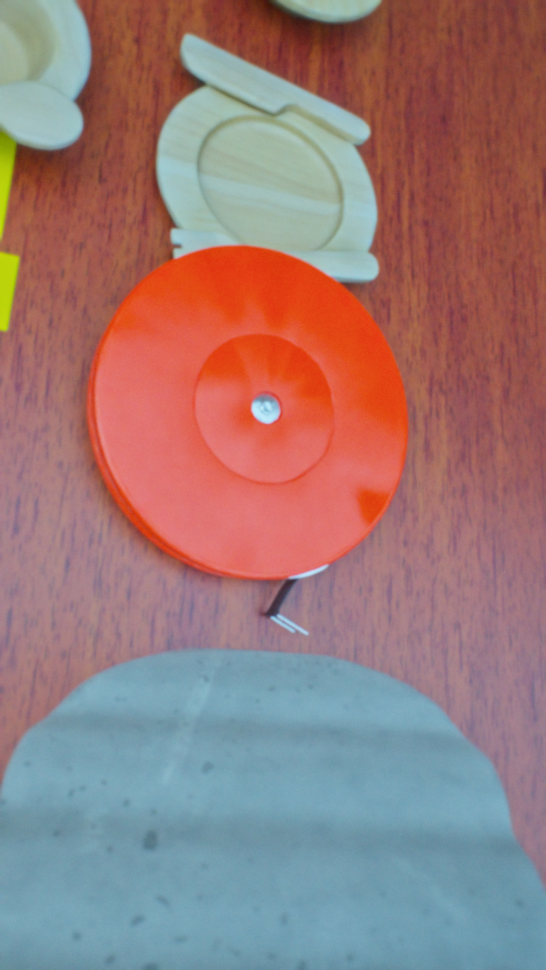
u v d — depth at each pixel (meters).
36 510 0.319
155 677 0.147
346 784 0.124
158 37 0.404
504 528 0.416
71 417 0.334
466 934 0.100
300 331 0.354
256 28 0.433
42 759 0.123
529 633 0.405
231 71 0.395
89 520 0.326
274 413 0.344
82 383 0.340
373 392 0.368
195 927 0.098
